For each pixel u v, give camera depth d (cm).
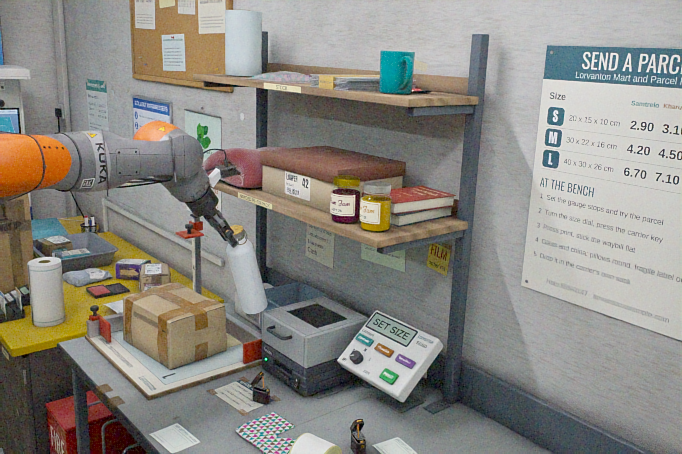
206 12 257.3
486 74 161.7
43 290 239.6
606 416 148.9
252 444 155.9
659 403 139.0
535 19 149.4
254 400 174.0
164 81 291.8
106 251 318.3
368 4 189.9
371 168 168.3
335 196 155.7
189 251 299.1
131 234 348.9
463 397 176.5
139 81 316.1
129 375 183.2
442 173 176.8
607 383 147.6
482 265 170.5
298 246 232.7
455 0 166.0
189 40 270.9
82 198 400.9
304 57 216.0
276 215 240.8
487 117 163.2
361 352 172.6
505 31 155.9
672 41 127.4
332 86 161.3
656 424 140.1
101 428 224.4
